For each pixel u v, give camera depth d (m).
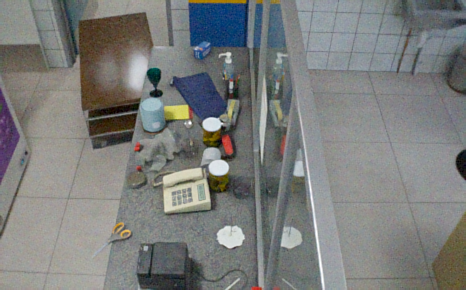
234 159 2.310
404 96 4.142
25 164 3.458
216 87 2.688
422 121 3.920
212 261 1.920
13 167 3.251
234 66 2.827
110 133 3.566
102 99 3.385
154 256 1.777
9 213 3.219
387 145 3.720
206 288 1.836
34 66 4.276
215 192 2.168
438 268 2.871
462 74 4.066
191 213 2.085
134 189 2.174
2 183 3.080
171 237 1.998
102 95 3.416
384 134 3.806
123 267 1.894
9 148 3.183
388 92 4.176
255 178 2.202
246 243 1.982
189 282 1.853
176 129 2.449
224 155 2.322
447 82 4.287
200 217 2.071
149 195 2.151
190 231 2.020
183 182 2.148
